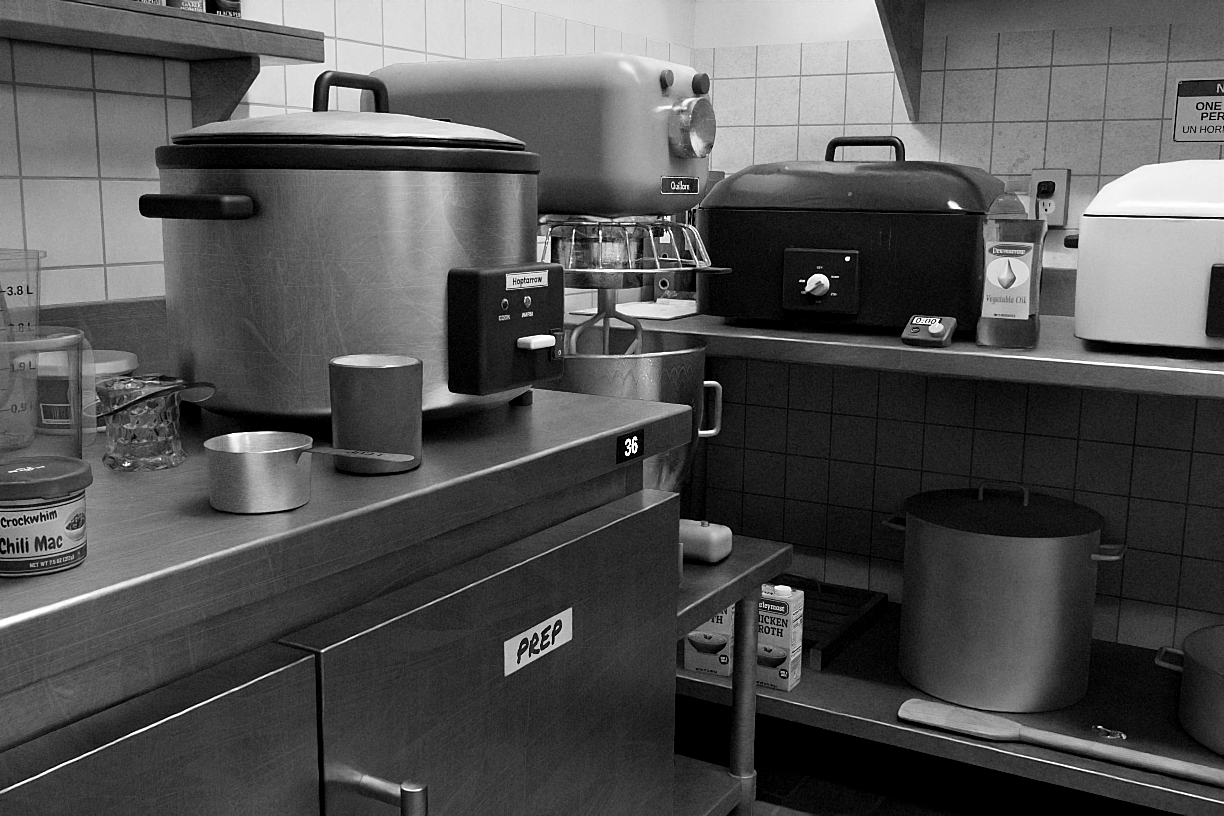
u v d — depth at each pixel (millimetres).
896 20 2512
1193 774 1966
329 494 1001
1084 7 2506
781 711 2277
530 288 1254
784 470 2994
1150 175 1935
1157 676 2406
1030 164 2603
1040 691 2219
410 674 1051
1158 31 2444
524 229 1293
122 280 1629
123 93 1602
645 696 1438
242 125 1191
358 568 1058
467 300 1196
